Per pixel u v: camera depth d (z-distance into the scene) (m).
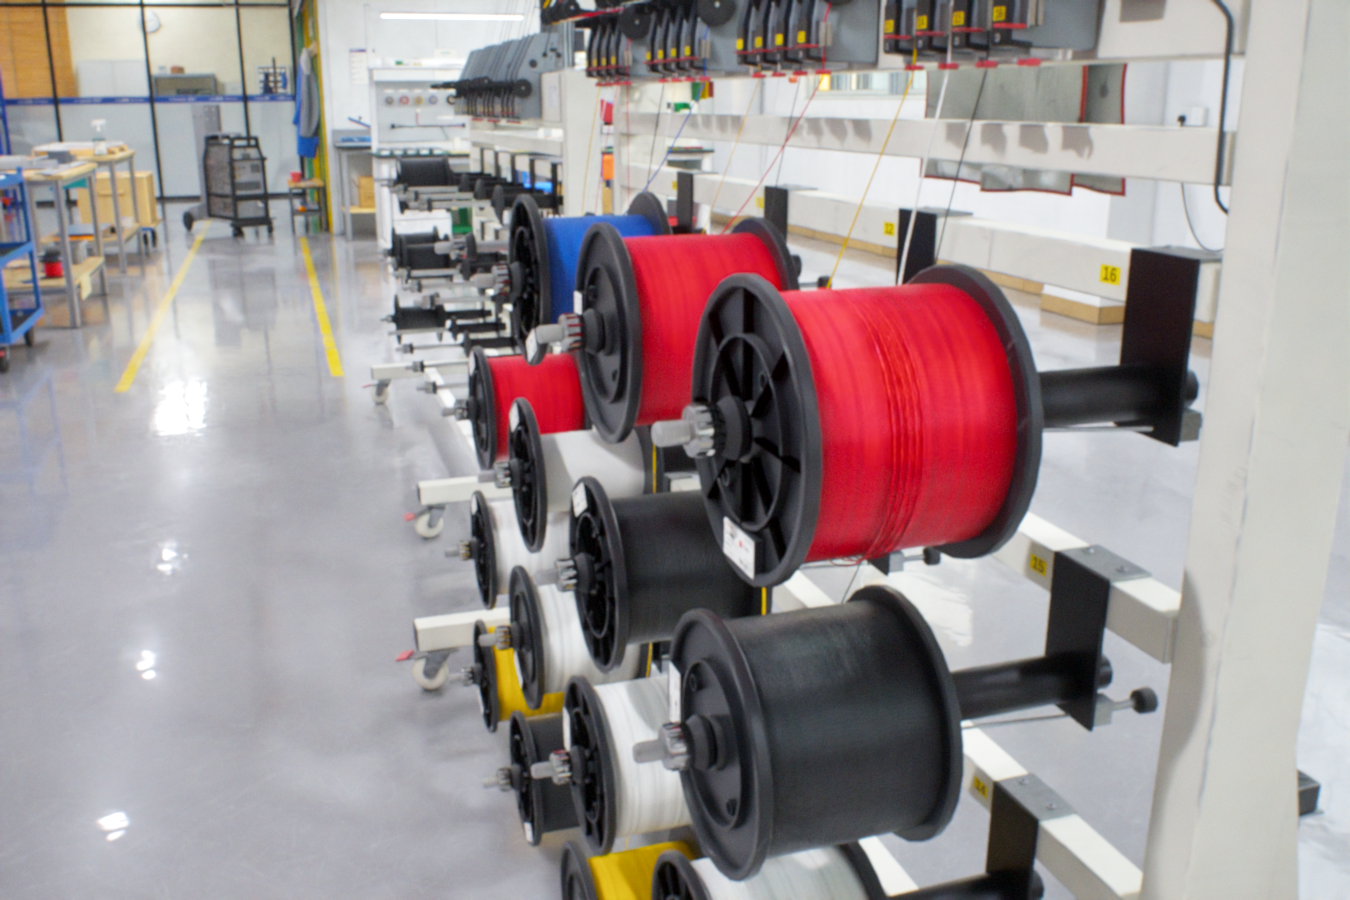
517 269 1.394
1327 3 0.713
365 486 3.611
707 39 1.504
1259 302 0.769
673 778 1.285
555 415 1.819
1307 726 2.202
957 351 0.728
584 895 1.429
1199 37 0.789
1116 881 0.975
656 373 1.030
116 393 4.780
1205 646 0.846
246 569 2.965
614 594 1.160
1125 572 0.947
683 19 1.546
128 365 5.294
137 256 9.164
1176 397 0.838
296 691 2.348
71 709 2.268
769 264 1.066
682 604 1.174
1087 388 0.827
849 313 0.730
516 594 1.680
